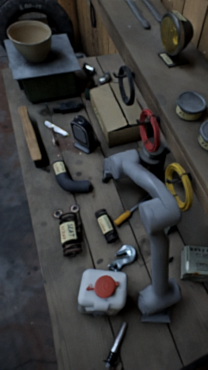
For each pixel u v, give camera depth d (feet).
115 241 3.194
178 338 2.741
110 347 2.636
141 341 2.690
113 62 5.005
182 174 2.158
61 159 3.726
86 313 2.705
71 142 3.903
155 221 1.766
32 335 4.961
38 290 5.349
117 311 2.501
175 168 2.258
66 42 4.235
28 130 3.659
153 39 2.992
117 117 3.754
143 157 3.291
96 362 2.565
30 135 3.618
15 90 4.325
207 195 2.059
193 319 2.849
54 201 3.379
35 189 3.437
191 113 2.279
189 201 2.176
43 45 3.662
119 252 3.072
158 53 2.838
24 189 6.473
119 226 3.299
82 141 3.706
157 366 2.601
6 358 4.786
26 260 5.621
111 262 3.060
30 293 5.306
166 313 2.840
